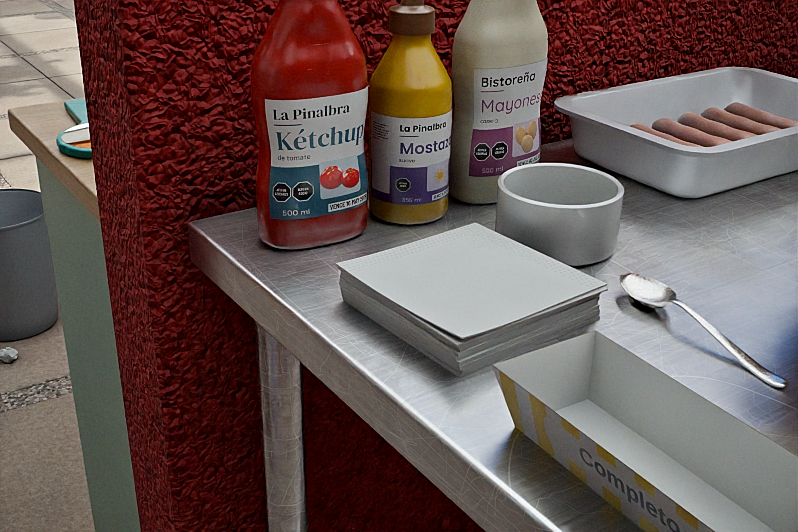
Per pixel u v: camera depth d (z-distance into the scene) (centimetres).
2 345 223.7
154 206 72.5
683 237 71.8
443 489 49.5
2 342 225.0
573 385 51.2
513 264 61.4
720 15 101.0
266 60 63.0
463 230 66.3
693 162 76.2
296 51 62.8
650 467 46.4
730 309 61.5
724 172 78.4
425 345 55.3
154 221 73.0
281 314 61.9
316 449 91.2
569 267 61.2
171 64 69.1
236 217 74.0
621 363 50.0
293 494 80.7
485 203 76.8
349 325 58.9
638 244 70.5
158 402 80.4
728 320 60.1
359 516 98.0
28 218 234.9
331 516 95.7
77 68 460.8
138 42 67.2
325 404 89.7
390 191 71.8
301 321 59.7
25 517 169.6
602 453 42.3
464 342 52.7
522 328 55.6
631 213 76.0
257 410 85.4
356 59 65.0
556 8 87.8
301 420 78.5
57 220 119.5
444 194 73.2
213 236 70.7
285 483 79.9
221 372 81.7
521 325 55.6
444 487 49.3
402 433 51.8
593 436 48.7
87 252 110.1
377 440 95.4
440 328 53.6
